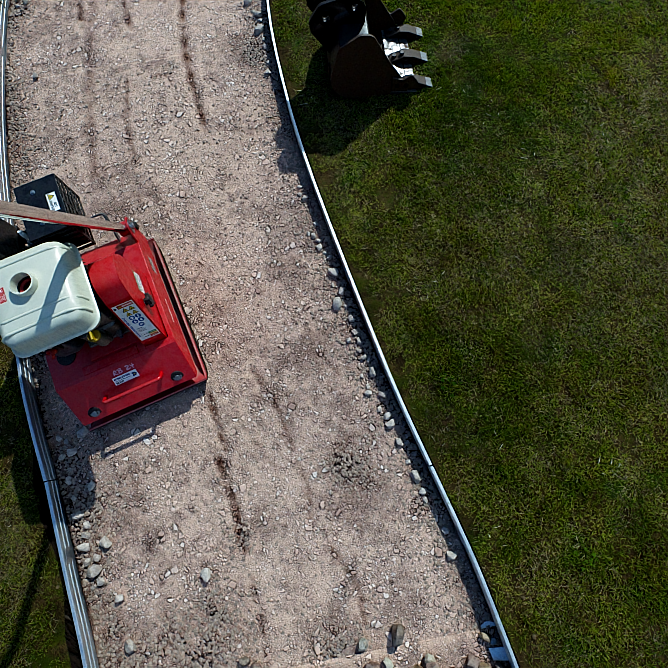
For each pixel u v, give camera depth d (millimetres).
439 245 1604
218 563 1426
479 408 1466
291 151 1770
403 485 1470
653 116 1713
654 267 1566
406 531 1437
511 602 1327
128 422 1535
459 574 1405
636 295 1547
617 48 1788
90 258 1481
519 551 1363
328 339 1593
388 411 1524
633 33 1806
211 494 1474
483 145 1697
